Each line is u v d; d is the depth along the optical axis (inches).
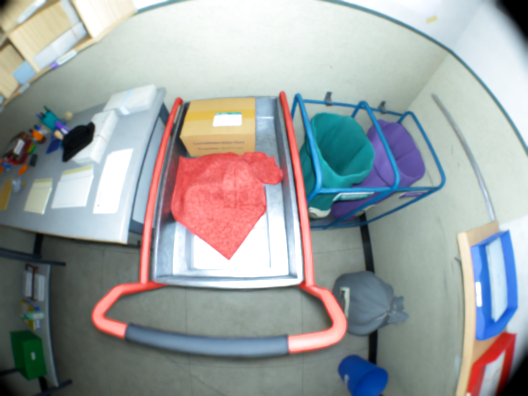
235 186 21.49
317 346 7.27
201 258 20.64
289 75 23.55
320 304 40.87
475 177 14.08
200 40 17.59
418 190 20.93
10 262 26.92
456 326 13.32
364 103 24.53
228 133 21.74
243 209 22.73
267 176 24.48
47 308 29.10
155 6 12.06
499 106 8.09
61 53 8.14
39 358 18.99
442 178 19.76
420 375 15.80
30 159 18.66
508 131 7.68
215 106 23.72
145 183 23.89
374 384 24.60
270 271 20.52
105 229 15.30
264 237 21.83
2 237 25.24
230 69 22.39
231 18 15.20
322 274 43.89
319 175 19.08
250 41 18.35
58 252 43.37
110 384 27.85
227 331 38.43
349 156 31.13
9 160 17.35
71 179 17.65
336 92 25.99
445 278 18.39
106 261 43.88
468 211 15.46
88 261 43.35
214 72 22.64
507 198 8.89
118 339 34.97
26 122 19.73
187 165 24.62
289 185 19.99
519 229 6.64
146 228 16.65
